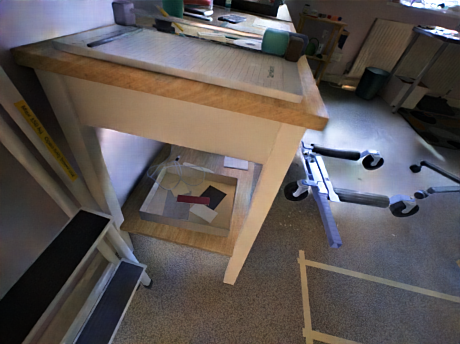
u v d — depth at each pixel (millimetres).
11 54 347
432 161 1688
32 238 464
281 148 366
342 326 759
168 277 795
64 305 617
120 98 369
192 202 788
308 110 314
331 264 925
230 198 837
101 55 332
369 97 2505
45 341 569
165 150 995
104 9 516
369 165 1463
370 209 1203
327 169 1419
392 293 871
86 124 422
